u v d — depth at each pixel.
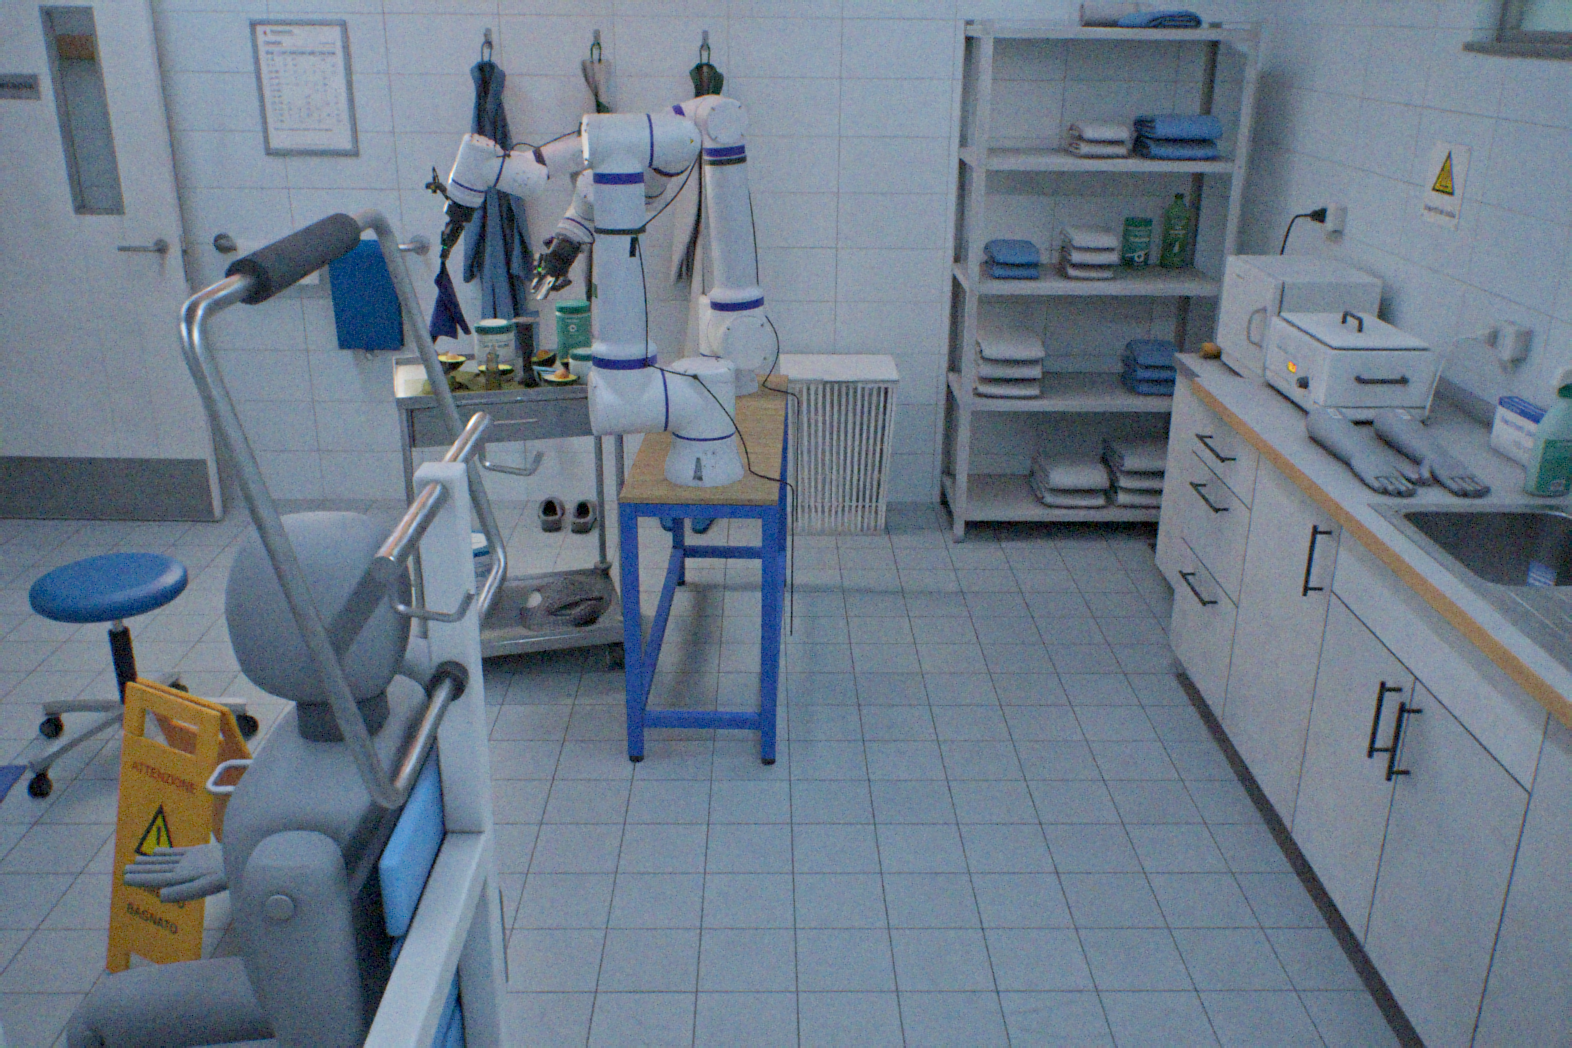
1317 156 4.389
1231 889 3.063
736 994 2.721
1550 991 2.070
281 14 4.774
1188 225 4.998
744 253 3.854
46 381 4.974
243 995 1.793
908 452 5.377
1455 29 3.516
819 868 3.122
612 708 3.823
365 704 1.555
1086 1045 2.597
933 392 5.293
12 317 4.892
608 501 5.419
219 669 4.022
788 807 3.359
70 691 3.885
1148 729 3.742
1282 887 3.072
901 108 4.917
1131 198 5.043
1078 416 5.336
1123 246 5.018
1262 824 3.310
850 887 3.056
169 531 5.064
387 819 1.519
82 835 3.216
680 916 2.952
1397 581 2.574
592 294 4.995
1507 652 2.157
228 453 1.155
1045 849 3.202
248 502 1.171
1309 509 2.989
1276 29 4.745
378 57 4.829
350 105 4.873
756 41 4.829
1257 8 4.816
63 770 3.486
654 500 3.290
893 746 3.642
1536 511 2.751
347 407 5.278
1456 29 3.511
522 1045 2.582
